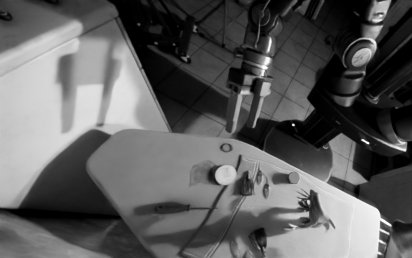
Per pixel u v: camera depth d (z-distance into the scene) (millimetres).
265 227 537
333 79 625
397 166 1805
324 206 639
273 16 361
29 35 306
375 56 741
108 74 469
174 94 1422
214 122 1458
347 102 674
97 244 455
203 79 1576
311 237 578
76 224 540
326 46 2547
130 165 471
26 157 387
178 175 505
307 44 2388
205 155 554
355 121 680
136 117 651
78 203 596
